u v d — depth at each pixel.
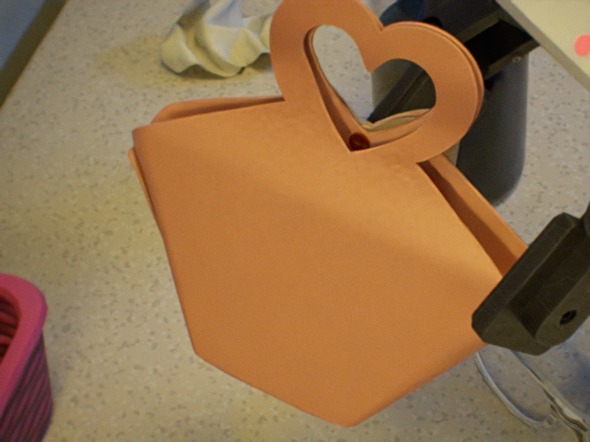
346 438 0.607
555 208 0.689
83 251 0.682
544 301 0.388
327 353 0.431
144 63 0.771
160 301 0.660
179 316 0.654
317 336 0.431
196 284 0.439
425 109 0.414
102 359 0.639
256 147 0.419
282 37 0.404
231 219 0.427
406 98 0.422
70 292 0.665
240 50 0.762
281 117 0.416
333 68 0.761
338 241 0.417
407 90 0.421
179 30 0.762
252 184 0.421
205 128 0.422
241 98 0.434
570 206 0.690
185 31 0.776
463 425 0.609
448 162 0.415
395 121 0.416
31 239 0.689
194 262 0.437
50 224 0.695
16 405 0.567
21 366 0.559
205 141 0.422
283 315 0.432
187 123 0.423
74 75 0.767
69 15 0.802
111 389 0.628
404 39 0.389
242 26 0.775
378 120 0.425
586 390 0.618
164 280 0.668
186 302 0.443
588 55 0.370
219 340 0.443
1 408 0.546
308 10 0.396
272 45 0.408
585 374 0.624
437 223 0.408
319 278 0.424
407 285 0.414
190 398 0.623
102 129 0.738
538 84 0.747
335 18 0.394
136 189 0.708
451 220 0.407
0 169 0.722
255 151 0.419
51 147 0.730
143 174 0.440
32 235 0.690
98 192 0.708
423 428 0.609
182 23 0.772
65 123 0.742
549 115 0.732
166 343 0.644
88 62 0.774
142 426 0.614
